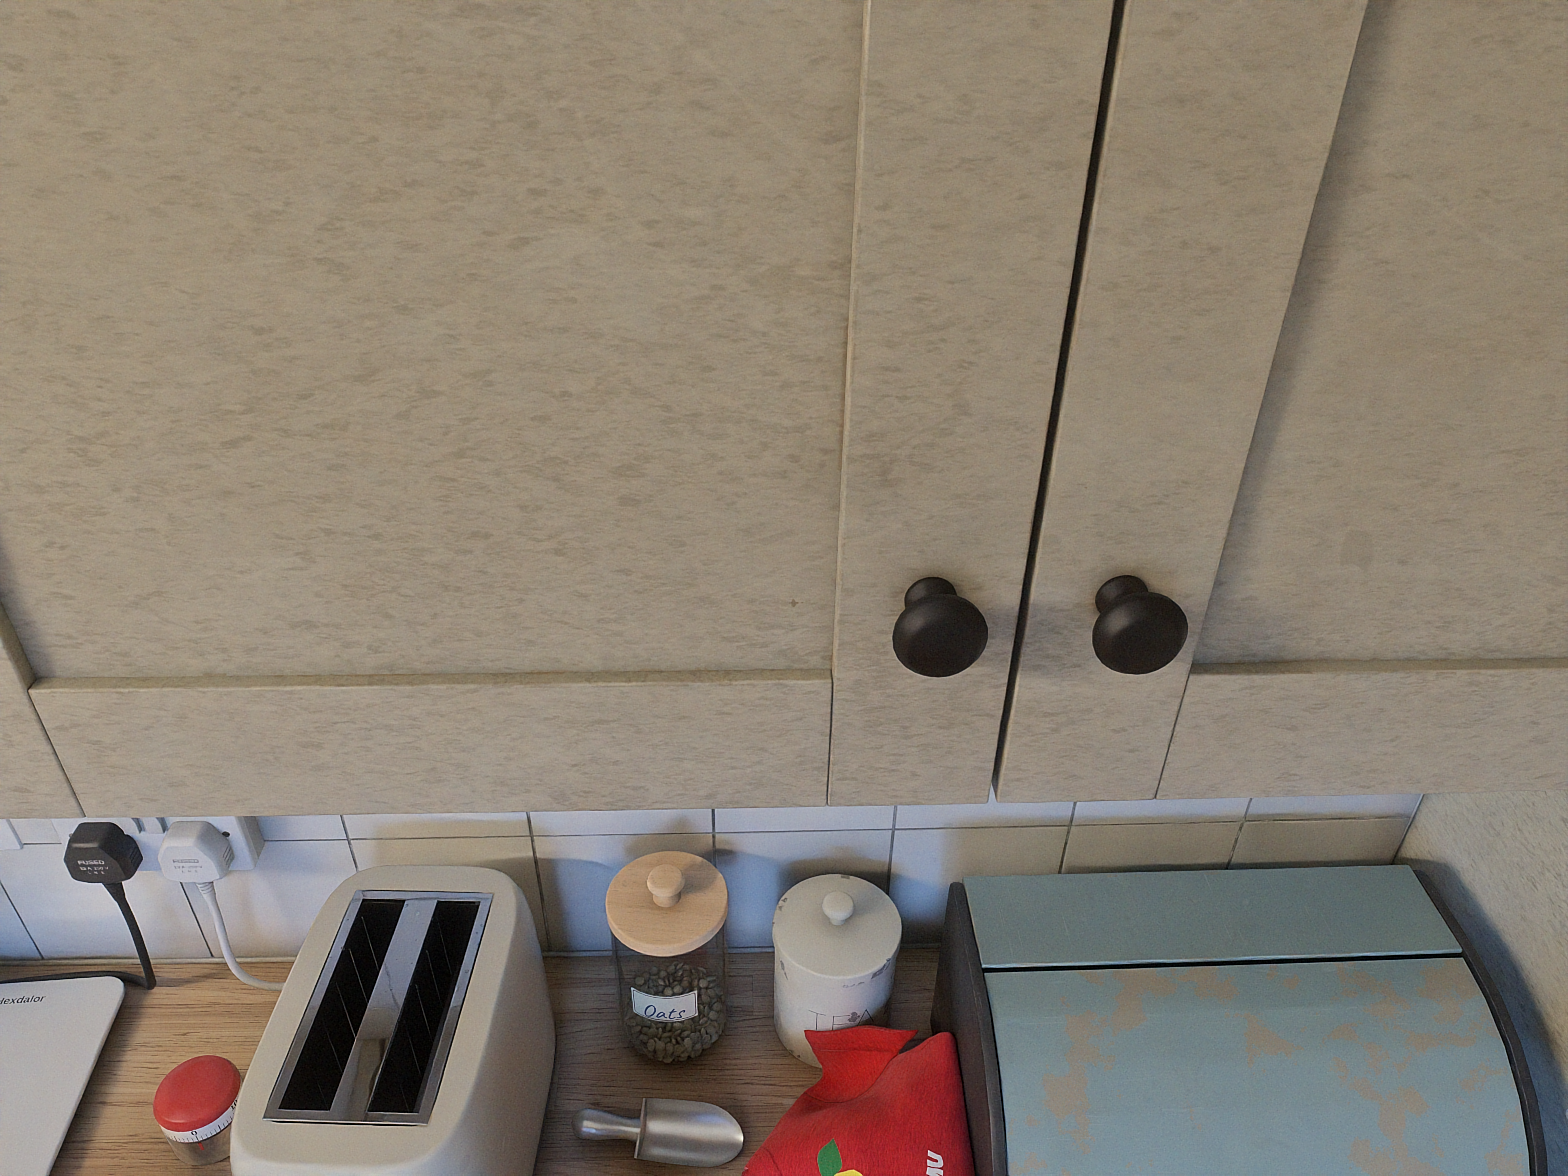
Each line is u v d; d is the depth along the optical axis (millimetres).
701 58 325
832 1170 784
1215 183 343
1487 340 385
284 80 323
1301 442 404
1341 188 353
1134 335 370
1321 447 406
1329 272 369
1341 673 456
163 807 469
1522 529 430
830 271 362
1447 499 420
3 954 1002
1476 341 385
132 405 377
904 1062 857
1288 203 347
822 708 454
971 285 358
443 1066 729
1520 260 369
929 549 413
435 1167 683
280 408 380
